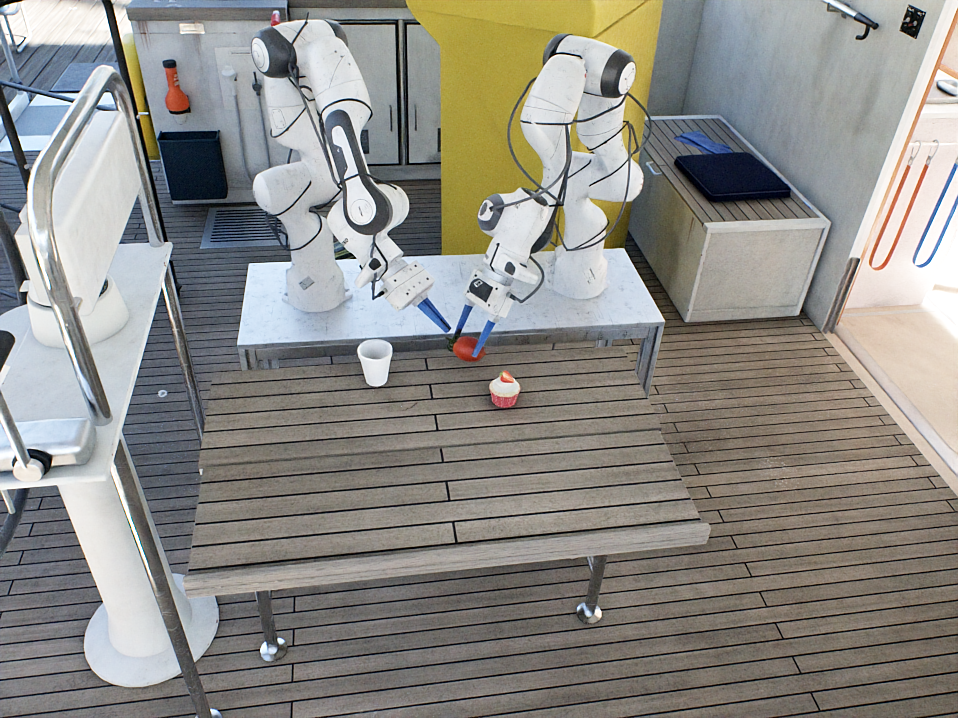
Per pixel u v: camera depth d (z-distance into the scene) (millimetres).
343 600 2226
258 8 3417
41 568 2268
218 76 3597
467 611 2215
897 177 3115
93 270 1272
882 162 2897
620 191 2002
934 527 2527
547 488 1591
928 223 3226
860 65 2983
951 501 2619
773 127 3618
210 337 3148
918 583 2354
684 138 3762
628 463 1654
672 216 3418
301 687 2020
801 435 2841
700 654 2140
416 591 2259
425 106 4018
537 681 2060
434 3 2683
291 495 1548
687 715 2004
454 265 2317
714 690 2060
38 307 1428
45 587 2219
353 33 3747
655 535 1486
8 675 2013
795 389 3044
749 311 3383
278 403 1753
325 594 2239
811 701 2048
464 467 1625
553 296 2210
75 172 1300
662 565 2367
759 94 3721
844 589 2326
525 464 1639
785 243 3203
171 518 2429
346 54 1660
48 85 5194
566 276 2189
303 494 1551
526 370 1881
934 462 2760
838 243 3192
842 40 3080
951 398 3040
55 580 2239
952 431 2891
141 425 2742
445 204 3163
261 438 1666
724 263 3217
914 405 2998
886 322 3429
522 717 1982
